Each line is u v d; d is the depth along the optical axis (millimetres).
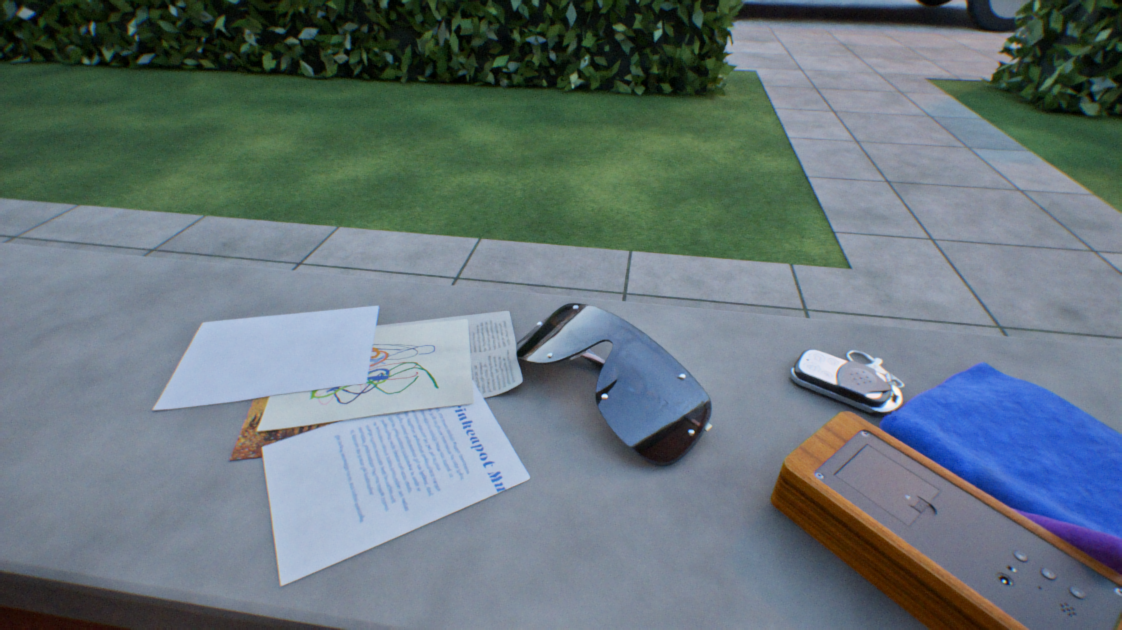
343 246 1664
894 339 416
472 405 354
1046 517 258
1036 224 1836
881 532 251
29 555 270
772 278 1549
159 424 339
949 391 344
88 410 348
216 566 267
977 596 228
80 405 351
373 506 294
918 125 2672
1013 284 1538
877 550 254
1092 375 386
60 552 271
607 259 1622
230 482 306
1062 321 1401
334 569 267
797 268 1594
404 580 263
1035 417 326
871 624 249
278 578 263
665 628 247
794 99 3016
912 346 410
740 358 396
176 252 1623
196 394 359
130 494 299
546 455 324
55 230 1721
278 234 1719
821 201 1963
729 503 299
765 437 337
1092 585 233
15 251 503
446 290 462
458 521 288
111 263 489
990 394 344
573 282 1520
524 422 344
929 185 2088
